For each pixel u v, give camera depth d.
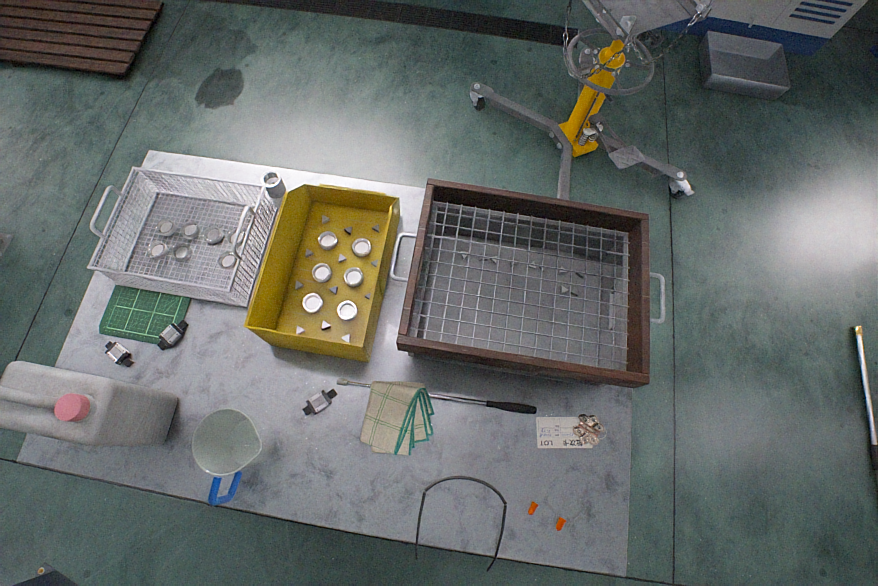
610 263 0.928
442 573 1.522
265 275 0.824
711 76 2.195
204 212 1.016
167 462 0.837
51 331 1.776
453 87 2.230
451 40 2.339
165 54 2.278
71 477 1.595
